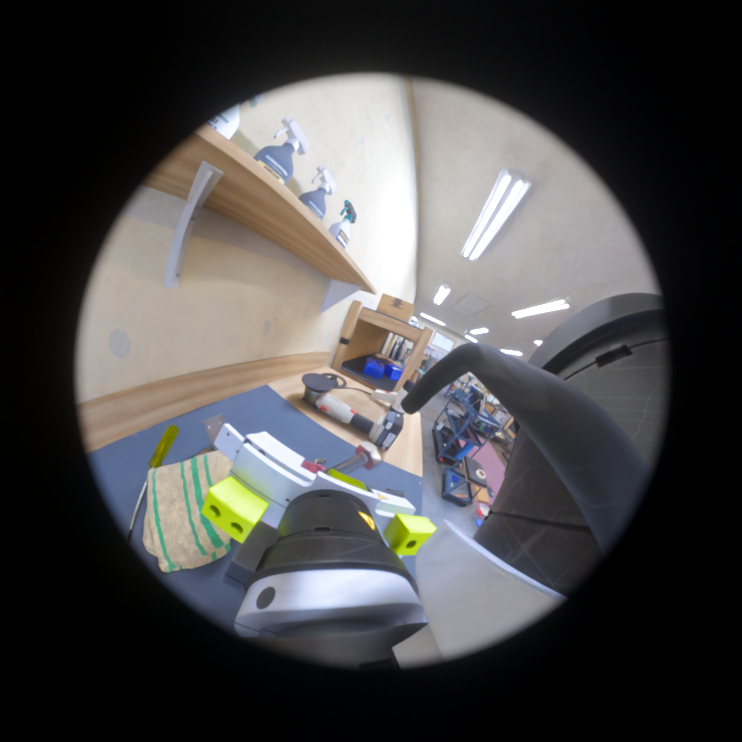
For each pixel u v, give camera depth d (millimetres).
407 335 827
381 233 659
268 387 437
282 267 319
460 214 733
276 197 84
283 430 317
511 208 354
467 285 1991
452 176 383
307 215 138
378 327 1663
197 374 196
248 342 339
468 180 356
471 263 1382
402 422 405
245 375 354
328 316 689
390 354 2625
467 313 3218
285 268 330
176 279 85
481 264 1279
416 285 3010
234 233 141
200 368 210
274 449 76
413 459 416
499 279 1315
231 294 224
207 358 224
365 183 303
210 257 129
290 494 53
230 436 64
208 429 136
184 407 168
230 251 161
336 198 283
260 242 211
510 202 312
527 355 2990
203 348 205
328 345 831
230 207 77
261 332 372
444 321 5375
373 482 284
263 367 420
